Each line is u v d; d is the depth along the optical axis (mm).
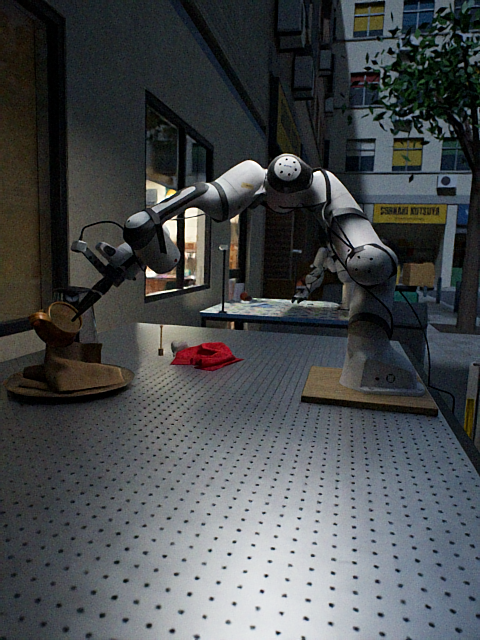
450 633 452
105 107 2283
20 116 1931
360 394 1172
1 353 1677
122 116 2458
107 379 1177
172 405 1098
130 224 1138
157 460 806
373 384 1201
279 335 2104
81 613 462
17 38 1883
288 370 1468
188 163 3985
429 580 526
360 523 634
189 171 4026
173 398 1151
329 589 507
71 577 513
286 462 814
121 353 1638
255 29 5551
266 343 1904
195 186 1194
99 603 476
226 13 4285
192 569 532
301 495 704
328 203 1200
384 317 1196
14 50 1873
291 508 667
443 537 608
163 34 2916
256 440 907
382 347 1201
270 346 1844
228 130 4604
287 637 441
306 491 716
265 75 6351
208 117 3935
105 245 1217
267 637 440
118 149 2436
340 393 1175
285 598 491
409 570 542
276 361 1589
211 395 1185
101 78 2231
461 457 858
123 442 877
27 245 2025
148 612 466
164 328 2197
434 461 838
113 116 2365
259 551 568
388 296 1223
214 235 4334
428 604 489
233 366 1497
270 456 837
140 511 647
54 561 538
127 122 2517
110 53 2299
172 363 1502
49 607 469
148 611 468
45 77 1982
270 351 1748
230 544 580
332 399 1133
